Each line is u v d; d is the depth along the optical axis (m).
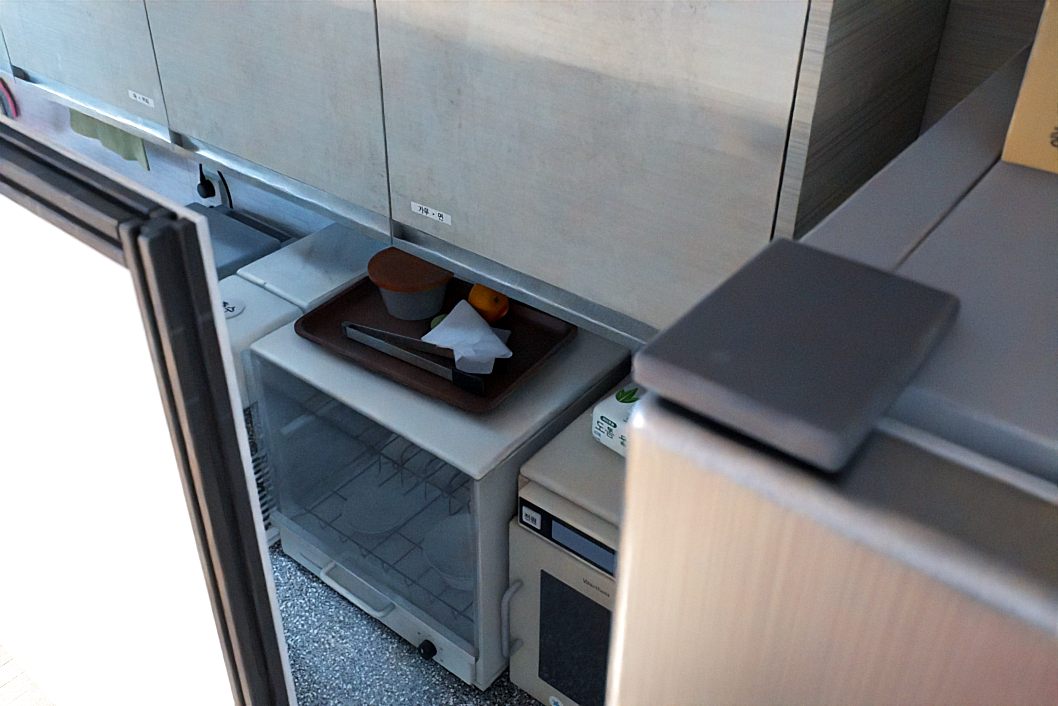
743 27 0.791
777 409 0.361
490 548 1.222
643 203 0.931
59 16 1.481
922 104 1.021
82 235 0.560
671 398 0.388
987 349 0.421
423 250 1.168
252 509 0.642
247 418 1.855
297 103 1.203
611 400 1.190
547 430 1.235
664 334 0.401
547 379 1.289
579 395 1.272
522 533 1.188
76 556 0.980
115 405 0.728
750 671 0.414
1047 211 0.530
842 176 0.895
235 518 0.637
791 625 0.387
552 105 0.950
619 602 0.453
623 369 1.350
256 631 0.698
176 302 0.536
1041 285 0.466
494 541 1.224
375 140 1.139
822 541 0.358
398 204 1.162
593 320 1.060
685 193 0.896
